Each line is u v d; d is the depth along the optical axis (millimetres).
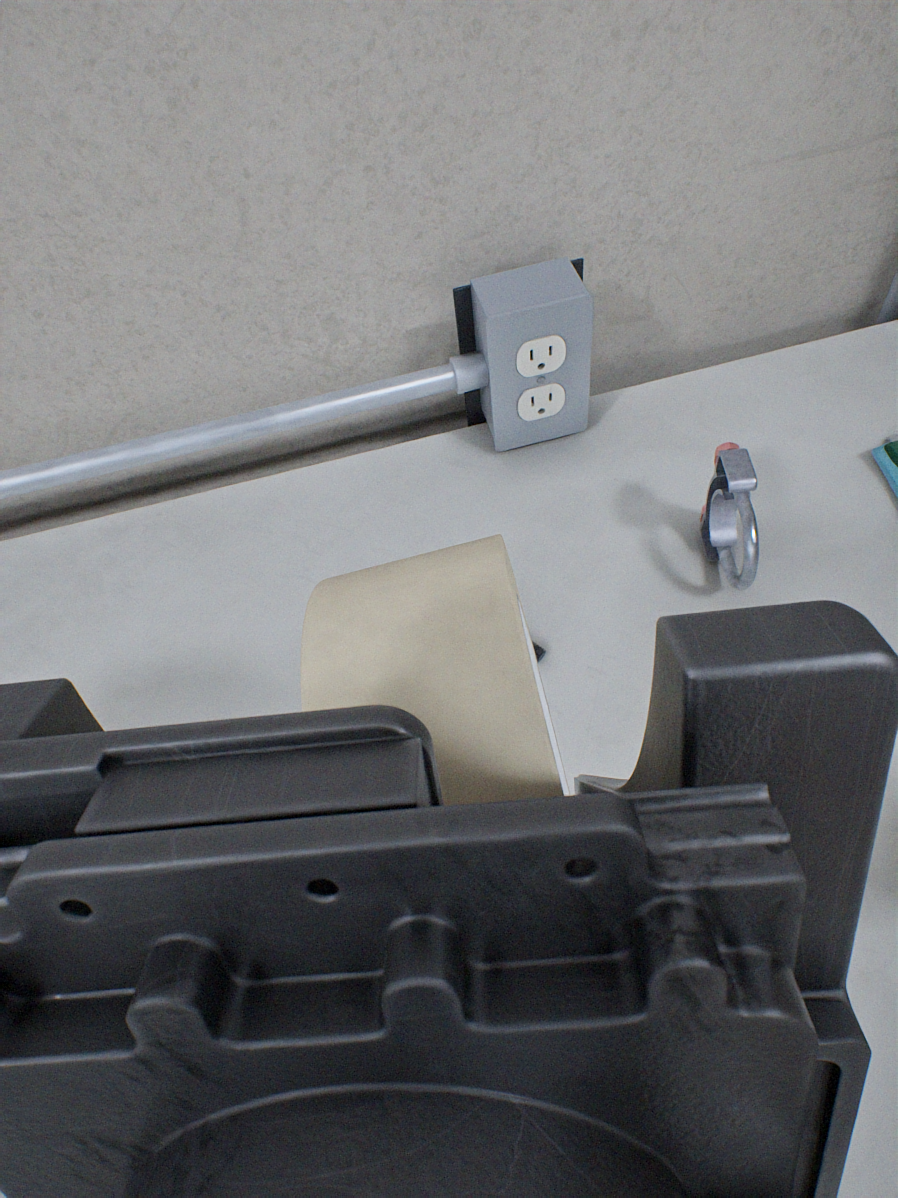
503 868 61
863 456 551
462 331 551
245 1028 65
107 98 434
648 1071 65
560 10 452
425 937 62
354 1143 63
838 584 494
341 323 574
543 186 530
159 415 600
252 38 428
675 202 561
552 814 60
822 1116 104
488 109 484
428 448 601
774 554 512
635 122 511
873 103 539
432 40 448
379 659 174
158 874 61
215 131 459
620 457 575
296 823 63
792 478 547
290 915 64
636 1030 62
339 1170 61
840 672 73
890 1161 332
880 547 507
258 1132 66
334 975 68
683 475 559
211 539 571
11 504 633
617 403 608
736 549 517
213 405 604
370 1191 60
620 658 480
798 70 510
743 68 501
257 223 505
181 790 69
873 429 565
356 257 538
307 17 426
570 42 466
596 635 491
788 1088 66
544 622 501
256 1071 65
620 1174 67
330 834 61
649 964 59
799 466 552
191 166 470
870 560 502
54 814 77
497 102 482
